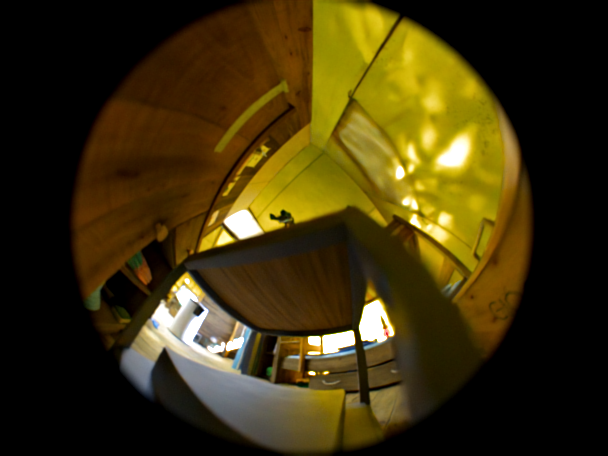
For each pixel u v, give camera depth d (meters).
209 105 0.061
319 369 0.399
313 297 0.254
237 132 0.177
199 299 1.347
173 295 1.649
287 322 0.344
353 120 0.604
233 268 0.236
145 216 0.068
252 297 0.281
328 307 0.275
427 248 0.771
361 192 2.042
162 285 0.114
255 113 0.158
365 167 1.162
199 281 0.263
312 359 0.533
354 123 0.627
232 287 0.273
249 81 0.063
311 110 0.869
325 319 0.315
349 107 0.484
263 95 0.115
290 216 0.672
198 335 0.744
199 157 0.142
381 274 0.055
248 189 1.902
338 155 1.706
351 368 0.291
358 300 0.208
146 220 0.073
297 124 1.030
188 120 0.054
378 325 0.948
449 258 0.305
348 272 0.214
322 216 0.179
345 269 0.211
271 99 0.141
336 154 1.742
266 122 0.217
